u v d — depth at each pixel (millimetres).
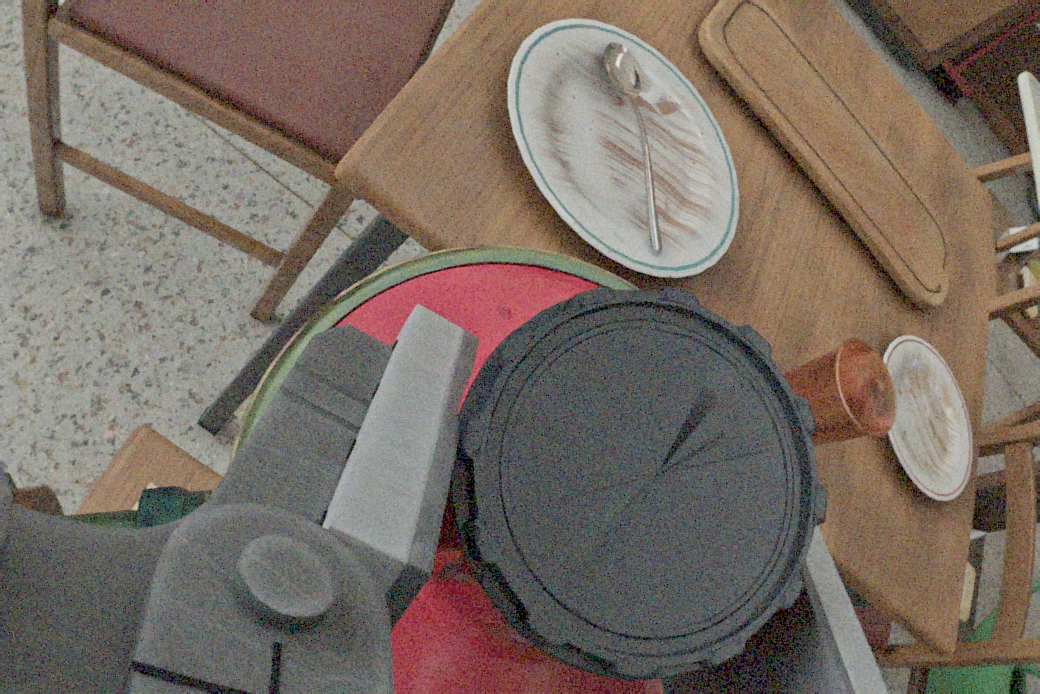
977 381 877
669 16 731
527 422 61
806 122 767
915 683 1353
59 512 103
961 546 760
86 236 1076
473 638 84
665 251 600
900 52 2856
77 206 1079
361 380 66
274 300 1130
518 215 551
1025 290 1364
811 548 80
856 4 2779
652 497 63
